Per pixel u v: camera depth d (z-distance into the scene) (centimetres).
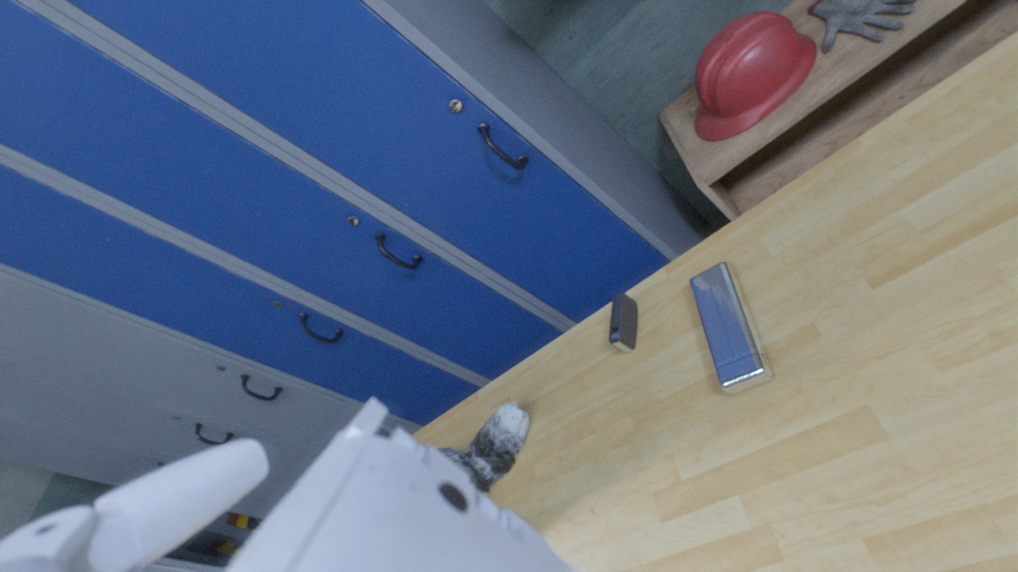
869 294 50.5
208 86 78.1
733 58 102.0
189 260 102.6
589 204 97.3
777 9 116.8
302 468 168.7
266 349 123.8
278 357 126.2
